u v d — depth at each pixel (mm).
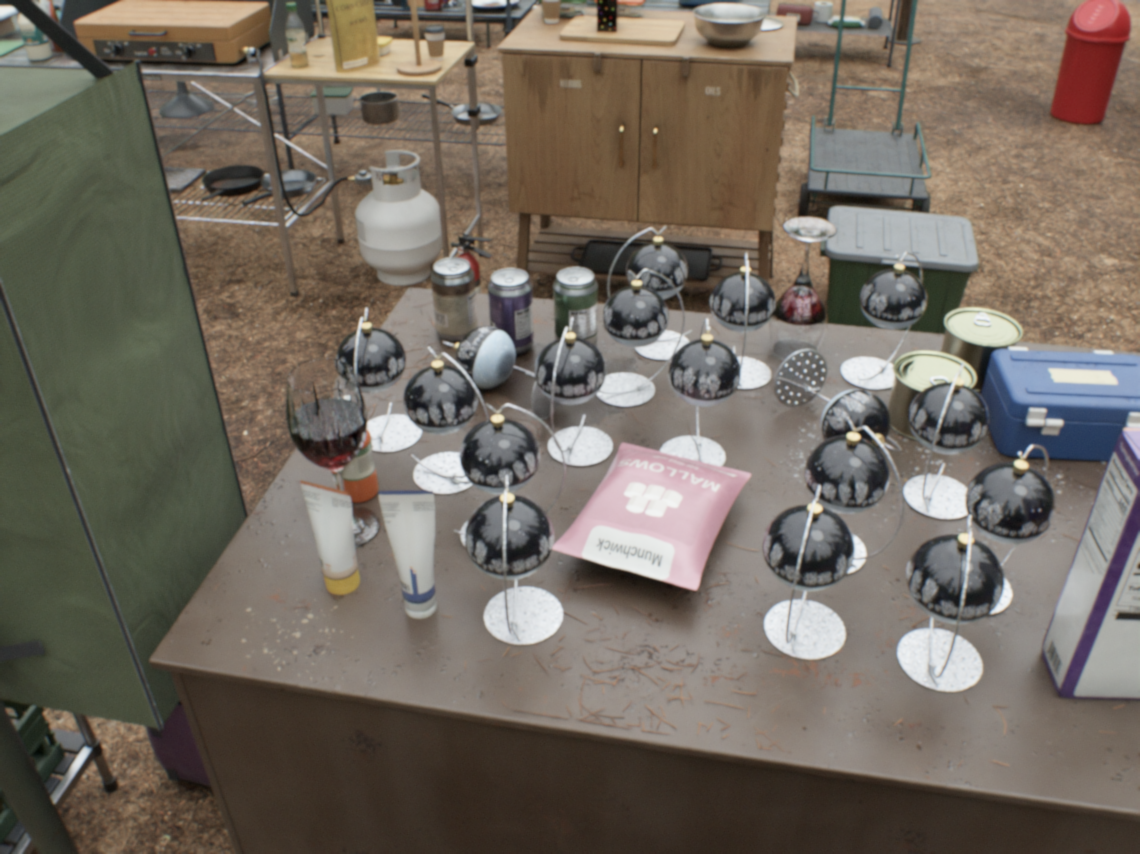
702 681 1058
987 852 1011
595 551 1164
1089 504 1277
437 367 1230
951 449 1192
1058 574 1176
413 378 1247
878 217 3611
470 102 3723
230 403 3253
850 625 1118
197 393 1325
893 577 1178
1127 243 4120
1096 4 5046
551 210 3406
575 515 1275
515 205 3421
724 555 1212
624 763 1043
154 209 1192
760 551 1217
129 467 1183
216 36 3372
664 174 3257
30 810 1387
